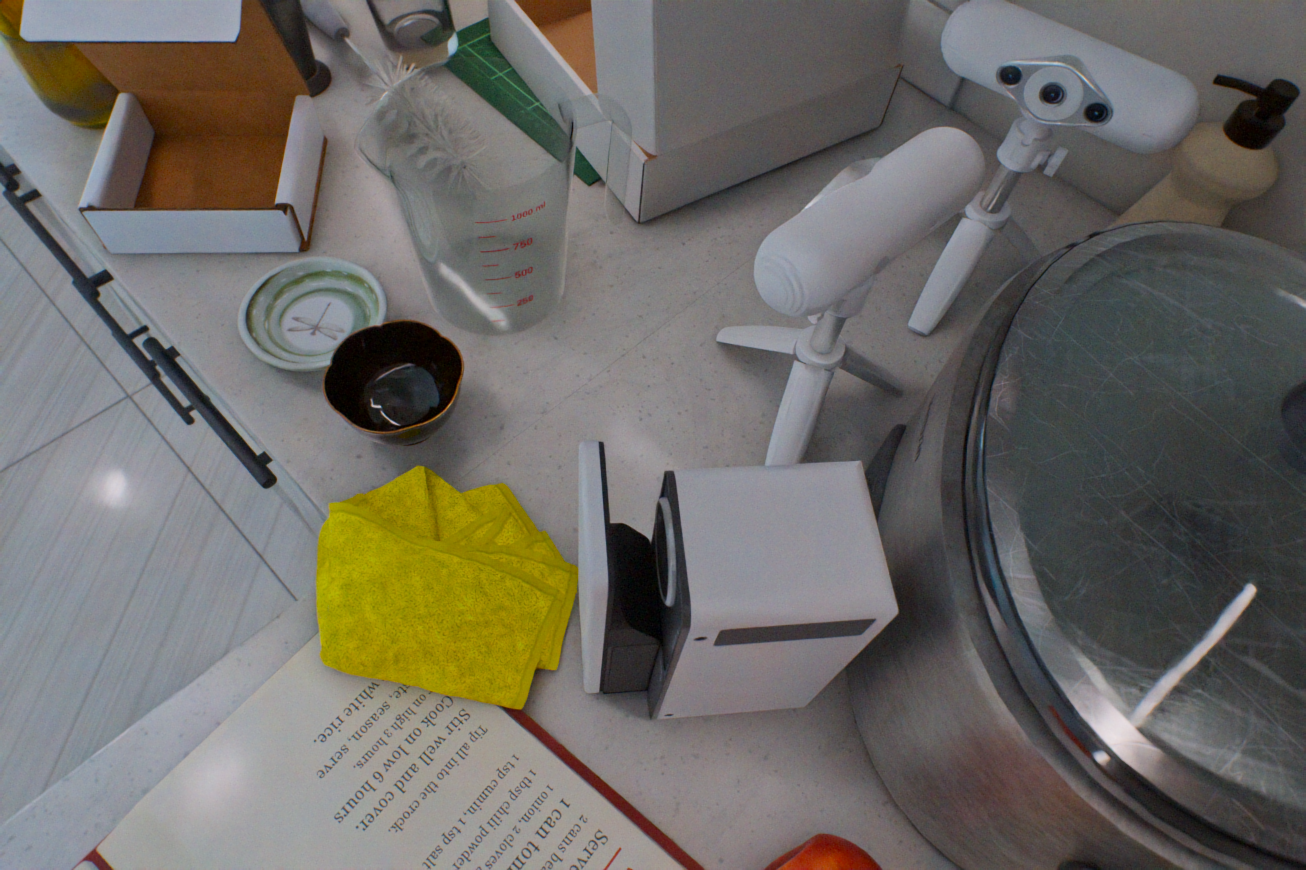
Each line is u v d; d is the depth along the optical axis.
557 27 0.778
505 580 0.479
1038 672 0.308
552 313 0.614
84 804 0.430
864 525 0.346
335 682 0.457
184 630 1.372
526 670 0.468
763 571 0.332
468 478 0.541
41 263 1.722
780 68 0.621
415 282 0.618
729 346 0.612
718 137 0.633
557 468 0.550
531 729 0.463
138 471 1.507
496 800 0.434
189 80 0.623
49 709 1.295
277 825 0.418
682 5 0.540
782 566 0.333
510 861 0.420
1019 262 0.679
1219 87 0.610
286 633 0.482
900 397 0.601
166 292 0.596
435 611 0.449
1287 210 0.626
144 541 1.442
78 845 0.420
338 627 0.436
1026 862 0.366
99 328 1.653
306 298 0.592
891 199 0.416
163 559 1.429
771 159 0.693
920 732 0.385
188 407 1.139
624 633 0.380
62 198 0.632
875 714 0.429
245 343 0.552
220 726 0.440
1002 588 0.324
